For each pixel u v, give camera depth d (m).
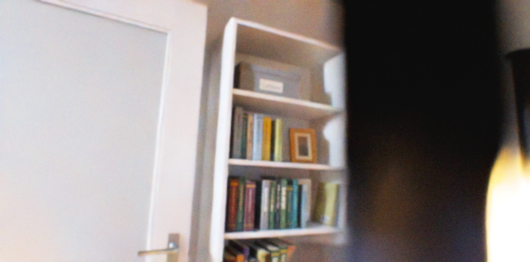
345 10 0.072
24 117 0.868
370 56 0.068
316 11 1.766
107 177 0.961
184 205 1.059
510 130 0.057
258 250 1.140
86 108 0.953
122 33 1.034
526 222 2.178
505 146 0.058
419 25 0.065
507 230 0.057
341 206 0.070
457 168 0.058
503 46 0.059
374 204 0.063
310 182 1.412
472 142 0.059
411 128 0.062
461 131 0.059
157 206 1.013
